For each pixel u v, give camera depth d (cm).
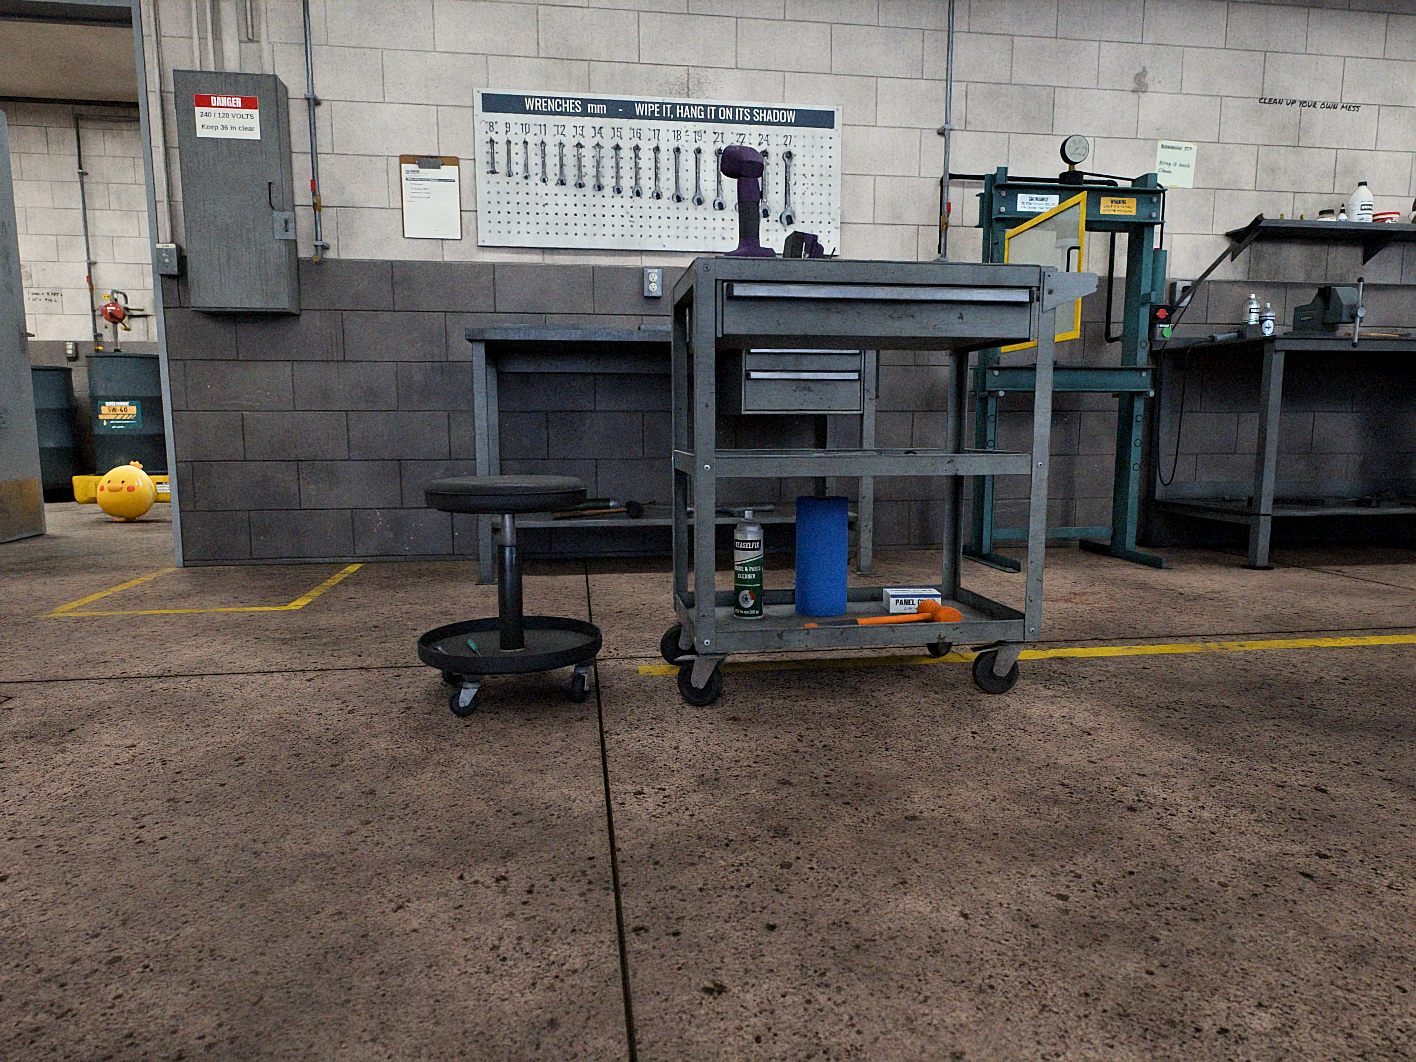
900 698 190.0
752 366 330.0
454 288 366.6
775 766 152.6
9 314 447.8
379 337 364.8
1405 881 114.1
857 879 114.8
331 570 356.7
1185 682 201.4
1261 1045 84.1
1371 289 426.9
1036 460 182.6
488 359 336.7
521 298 370.9
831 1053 83.1
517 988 92.7
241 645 236.3
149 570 357.4
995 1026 86.8
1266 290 419.0
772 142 375.4
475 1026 86.9
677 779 147.1
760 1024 87.1
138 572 352.7
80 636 246.6
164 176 344.1
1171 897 110.3
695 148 370.0
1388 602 290.2
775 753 158.5
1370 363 431.8
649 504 390.0
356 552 374.3
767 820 131.8
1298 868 117.4
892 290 172.0
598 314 376.5
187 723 174.9
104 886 113.3
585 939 101.5
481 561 324.9
